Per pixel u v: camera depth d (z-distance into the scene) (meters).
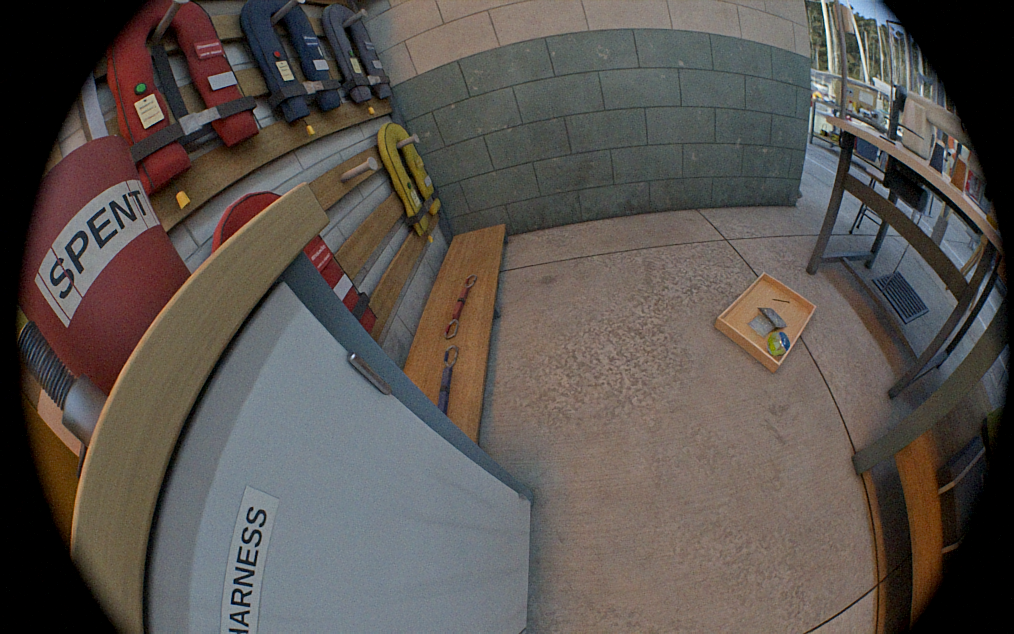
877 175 0.587
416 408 0.284
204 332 0.075
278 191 0.576
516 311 1.288
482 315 1.146
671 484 0.651
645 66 0.938
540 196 1.582
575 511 0.683
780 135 0.994
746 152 1.157
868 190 0.423
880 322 0.607
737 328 0.882
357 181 0.891
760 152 1.126
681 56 0.846
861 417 0.478
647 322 1.049
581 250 1.484
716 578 0.432
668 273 1.197
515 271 1.504
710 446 0.679
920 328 0.438
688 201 1.490
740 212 1.394
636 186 1.473
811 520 0.400
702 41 0.742
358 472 0.166
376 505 0.173
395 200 1.151
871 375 0.528
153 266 0.077
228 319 0.088
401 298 1.196
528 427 0.899
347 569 0.126
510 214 1.683
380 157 1.034
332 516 0.132
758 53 0.666
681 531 0.556
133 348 0.064
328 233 0.787
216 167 0.351
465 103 1.175
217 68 0.218
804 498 0.452
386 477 0.193
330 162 0.776
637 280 1.219
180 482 0.053
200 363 0.072
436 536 0.234
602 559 0.573
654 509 0.622
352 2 0.608
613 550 0.581
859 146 1.367
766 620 0.280
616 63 0.955
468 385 0.928
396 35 0.849
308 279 0.168
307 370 0.143
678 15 0.666
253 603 0.057
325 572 0.109
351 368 0.182
